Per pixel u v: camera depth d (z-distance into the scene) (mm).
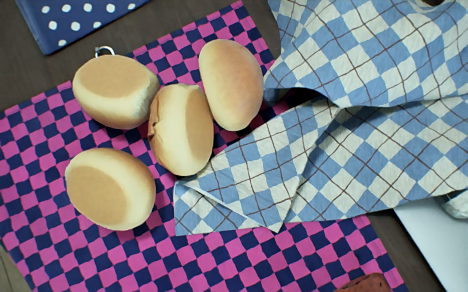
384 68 416
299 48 440
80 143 494
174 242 458
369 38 425
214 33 522
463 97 459
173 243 457
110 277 452
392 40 419
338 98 420
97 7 537
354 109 482
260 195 453
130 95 438
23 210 475
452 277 421
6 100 517
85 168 421
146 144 489
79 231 467
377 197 440
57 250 463
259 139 461
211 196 448
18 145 498
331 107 435
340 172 458
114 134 495
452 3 427
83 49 529
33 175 487
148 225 464
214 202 463
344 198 453
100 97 439
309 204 457
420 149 427
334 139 468
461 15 422
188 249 455
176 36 524
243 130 487
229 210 459
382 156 441
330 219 452
